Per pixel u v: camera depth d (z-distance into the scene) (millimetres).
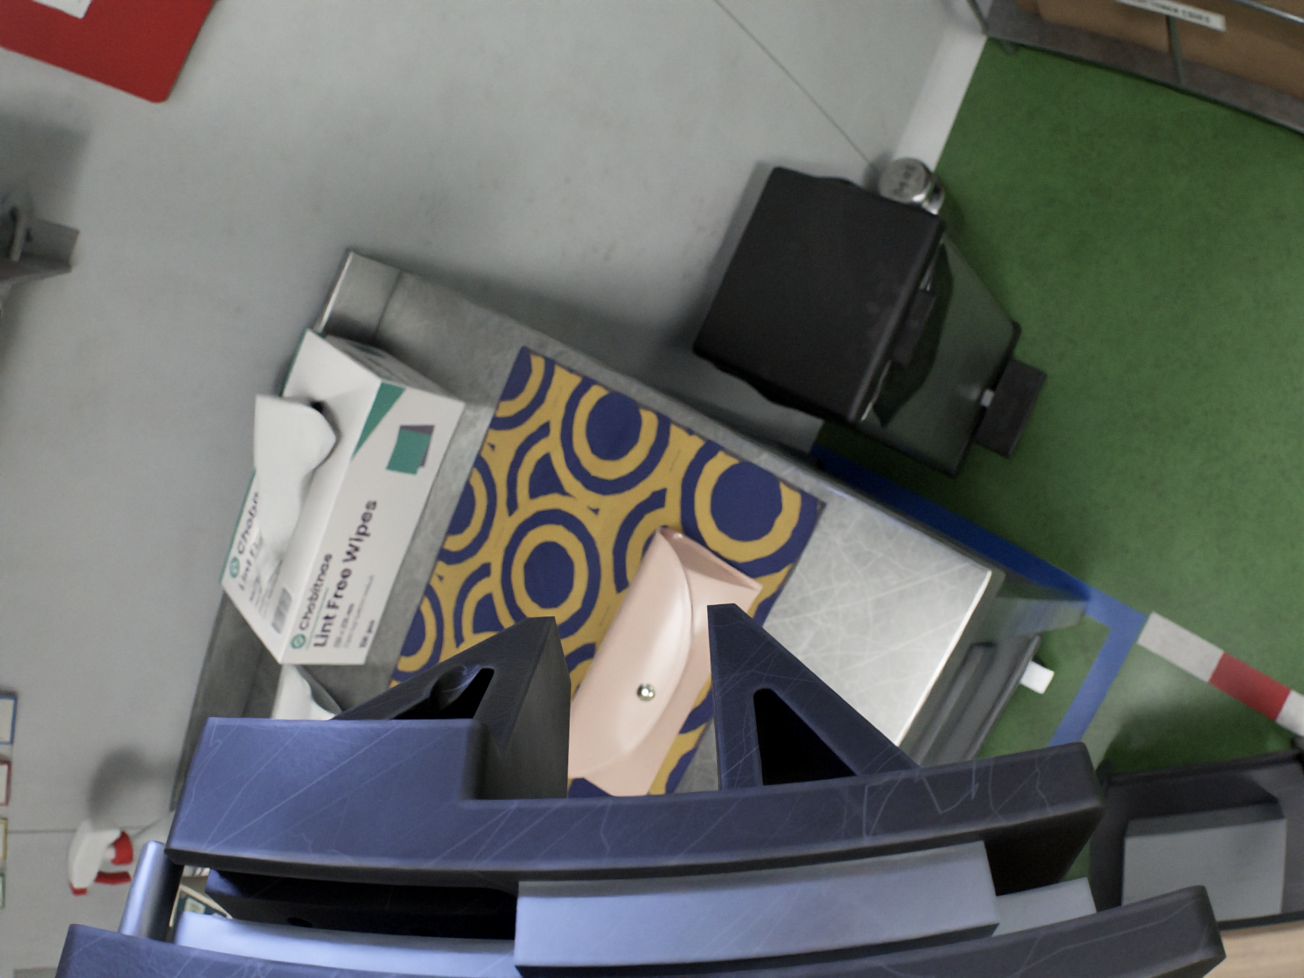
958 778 69
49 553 672
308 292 775
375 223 795
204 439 756
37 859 755
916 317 954
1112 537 1166
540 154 898
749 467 550
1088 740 1138
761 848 67
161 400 707
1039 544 1234
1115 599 1149
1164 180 1164
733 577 539
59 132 540
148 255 643
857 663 489
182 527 773
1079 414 1221
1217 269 1103
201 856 70
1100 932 56
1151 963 52
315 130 706
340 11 667
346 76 702
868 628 489
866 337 964
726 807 71
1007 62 1345
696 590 527
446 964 68
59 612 699
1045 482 1241
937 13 1324
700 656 534
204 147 638
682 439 582
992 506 1288
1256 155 1066
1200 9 863
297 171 712
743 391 1365
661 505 585
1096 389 1209
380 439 664
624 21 891
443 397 693
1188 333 1126
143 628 778
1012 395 1223
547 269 977
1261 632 1003
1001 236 1329
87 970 59
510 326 695
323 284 783
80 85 535
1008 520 1269
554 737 116
